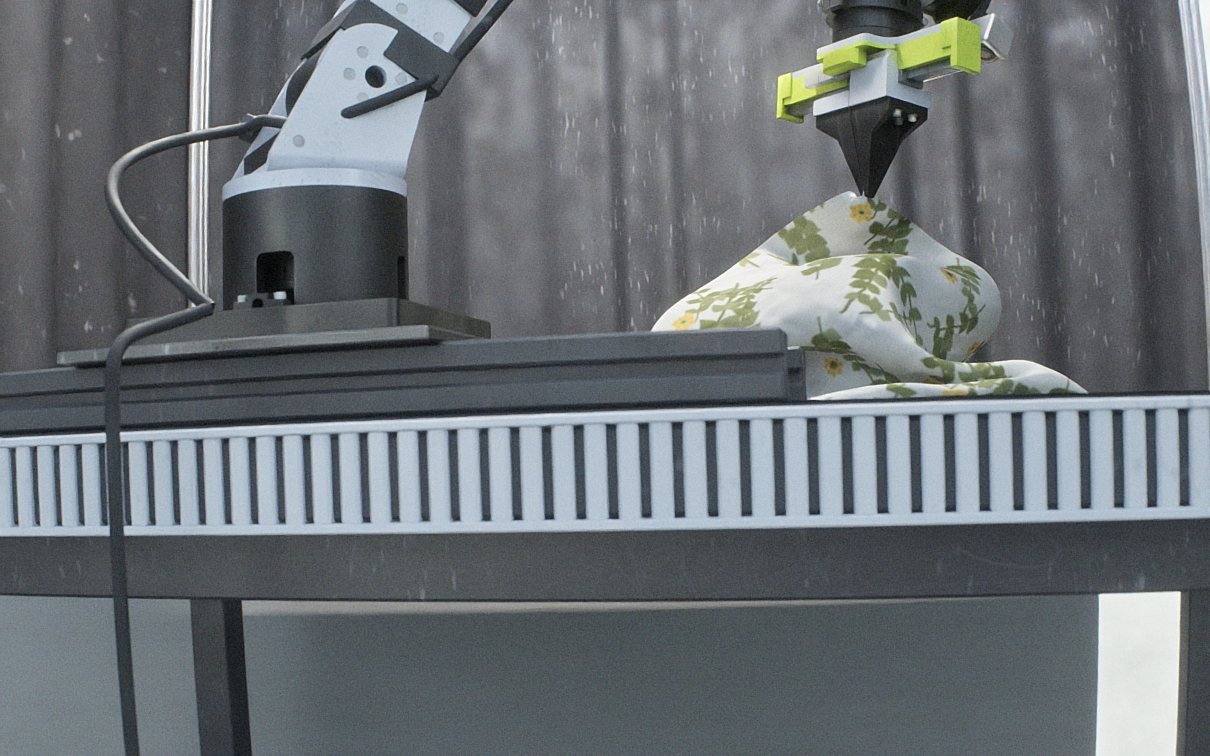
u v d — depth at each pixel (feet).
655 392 1.712
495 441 1.616
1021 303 4.530
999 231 4.563
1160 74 4.428
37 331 4.129
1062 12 4.483
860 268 2.600
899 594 1.648
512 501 1.625
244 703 5.125
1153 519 1.575
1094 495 1.468
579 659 5.407
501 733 5.497
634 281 4.810
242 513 1.694
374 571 1.797
